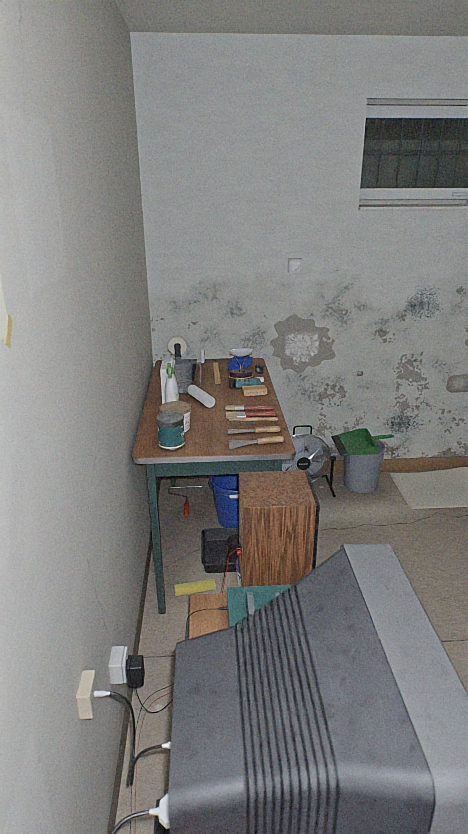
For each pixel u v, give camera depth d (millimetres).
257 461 2025
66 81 1215
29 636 870
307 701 832
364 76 2521
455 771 672
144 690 1947
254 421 2188
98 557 1416
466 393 3220
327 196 2724
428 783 669
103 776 1403
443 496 3116
